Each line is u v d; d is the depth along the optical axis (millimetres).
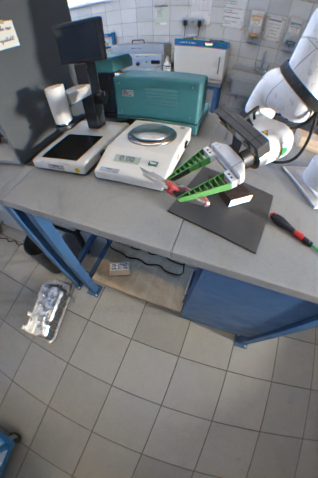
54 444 744
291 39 1117
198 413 854
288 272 356
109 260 1181
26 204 479
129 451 747
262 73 1544
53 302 1098
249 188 484
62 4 395
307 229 415
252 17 1098
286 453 677
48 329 1036
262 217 429
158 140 509
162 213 443
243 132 267
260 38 1276
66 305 1191
